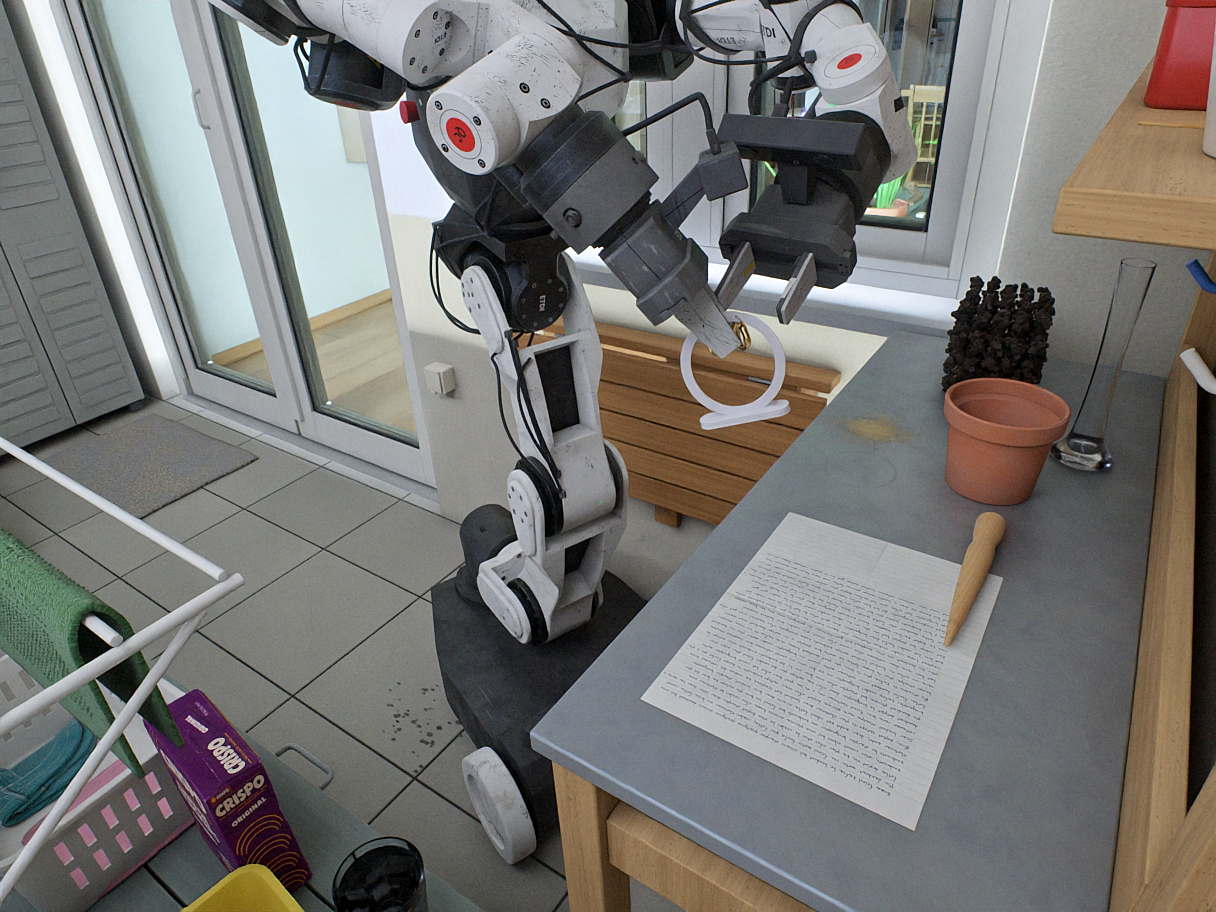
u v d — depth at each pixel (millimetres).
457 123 541
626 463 1681
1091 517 778
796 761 542
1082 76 1007
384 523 2323
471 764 1336
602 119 565
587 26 948
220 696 1745
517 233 1125
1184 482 702
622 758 551
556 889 1329
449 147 563
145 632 475
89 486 2562
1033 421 819
